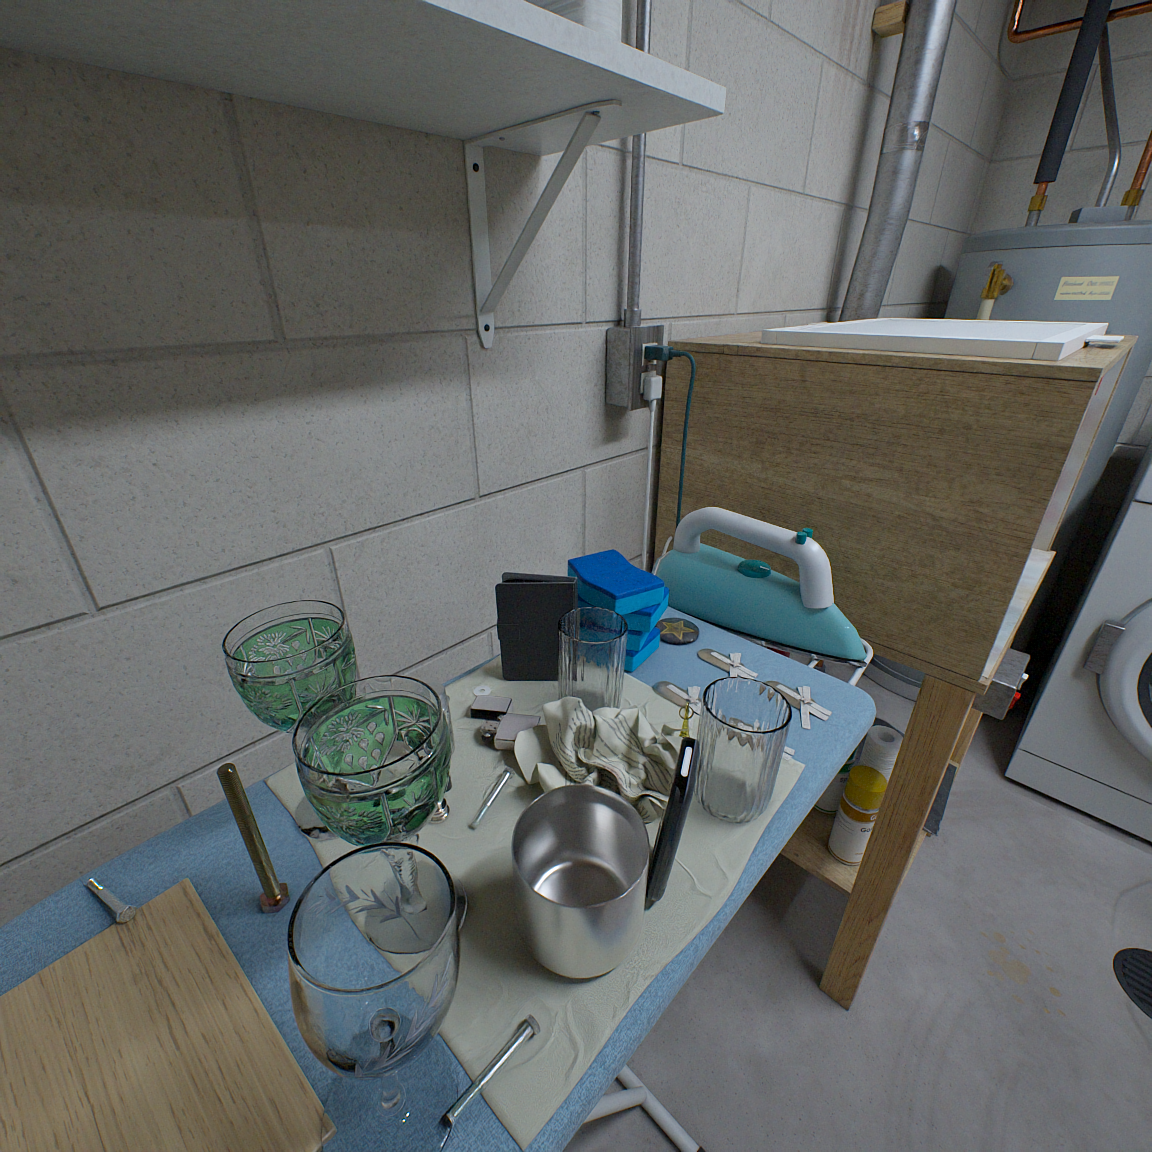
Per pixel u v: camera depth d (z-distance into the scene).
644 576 0.601
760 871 0.421
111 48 0.356
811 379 0.759
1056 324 0.933
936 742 0.799
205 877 0.409
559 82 0.419
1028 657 0.823
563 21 0.363
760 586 0.697
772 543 0.676
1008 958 1.177
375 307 0.568
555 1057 0.311
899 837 0.890
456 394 0.666
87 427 0.439
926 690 0.785
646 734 0.483
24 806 0.487
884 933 1.225
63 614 0.465
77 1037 0.317
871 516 0.762
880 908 0.960
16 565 0.435
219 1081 0.298
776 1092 0.982
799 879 1.338
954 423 0.661
